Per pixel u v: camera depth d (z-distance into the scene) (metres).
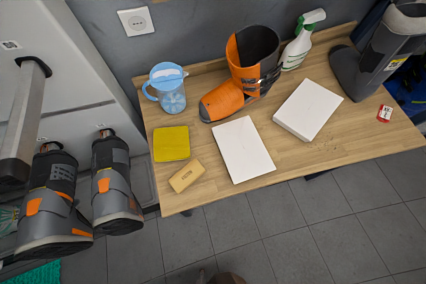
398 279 1.443
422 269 1.466
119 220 0.750
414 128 0.898
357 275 1.441
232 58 0.753
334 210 1.566
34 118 0.506
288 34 0.987
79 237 0.865
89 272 1.436
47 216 0.764
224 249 1.471
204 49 0.912
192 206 0.784
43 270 1.447
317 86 0.912
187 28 0.801
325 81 0.978
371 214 1.564
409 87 1.059
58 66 0.613
